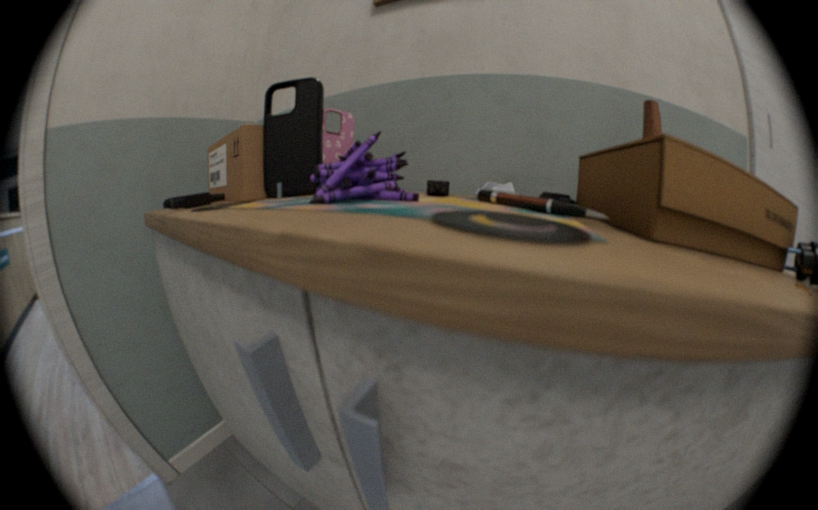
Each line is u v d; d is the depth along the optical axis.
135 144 0.289
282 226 0.105
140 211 0.340
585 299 0.055
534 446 0.086
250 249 0.109
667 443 0.054
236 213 0.161
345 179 0.186
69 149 0.130
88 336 0.206
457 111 0.386
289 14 0.454
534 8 0.262
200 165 0.473
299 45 0.471
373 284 0.081
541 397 0.079
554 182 0.354
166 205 0.279
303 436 0.164
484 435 0.095
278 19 0.473
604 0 0.192
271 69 0.528
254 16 0.434
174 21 0.234
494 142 0.377
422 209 0.163
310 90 0.271
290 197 0.301
